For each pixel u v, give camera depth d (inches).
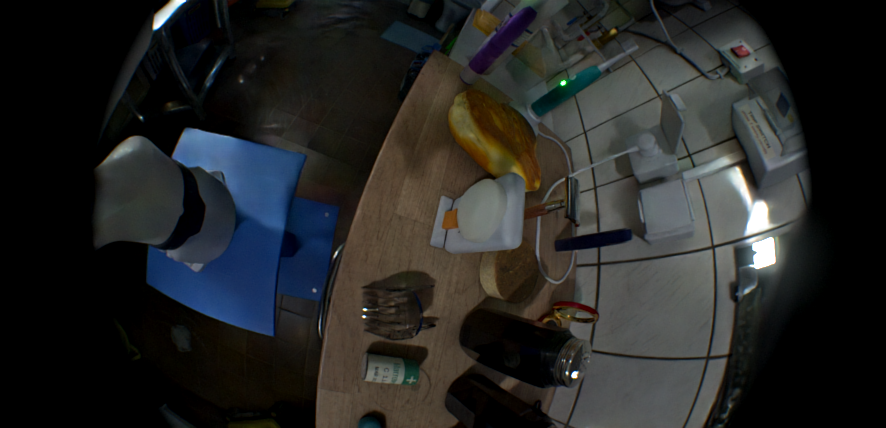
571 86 9.53
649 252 8.89
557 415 8.48
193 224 4.96
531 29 11.08
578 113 17.63
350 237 6.67
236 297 7.98
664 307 6.77
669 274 7.24
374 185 7.54
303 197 32.04
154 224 2.32
